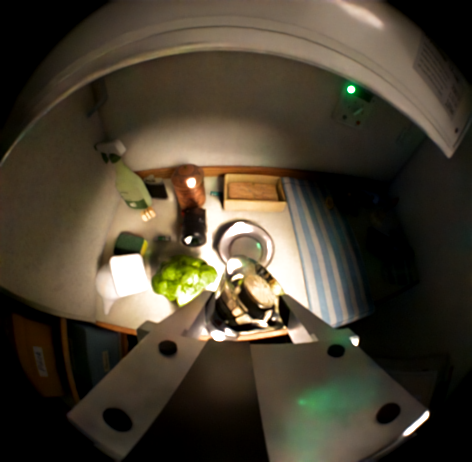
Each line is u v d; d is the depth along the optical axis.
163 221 0.477
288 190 0.584
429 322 0.343
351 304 0.404
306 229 0.518
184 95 0.326
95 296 0.324
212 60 0.251
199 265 0.327
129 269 0.335
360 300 0.411
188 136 0.444
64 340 0.156
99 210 0.381
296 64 0.266
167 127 0.401
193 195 0.448
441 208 0.362
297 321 0.087
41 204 0.149
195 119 0.398
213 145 0.488
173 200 0.519
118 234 0.433
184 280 0.282
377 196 0.604
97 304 0.316
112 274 0.288
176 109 0.357
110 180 0.429
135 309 0.339
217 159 0.540
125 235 0.403
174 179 0.406
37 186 0.129
